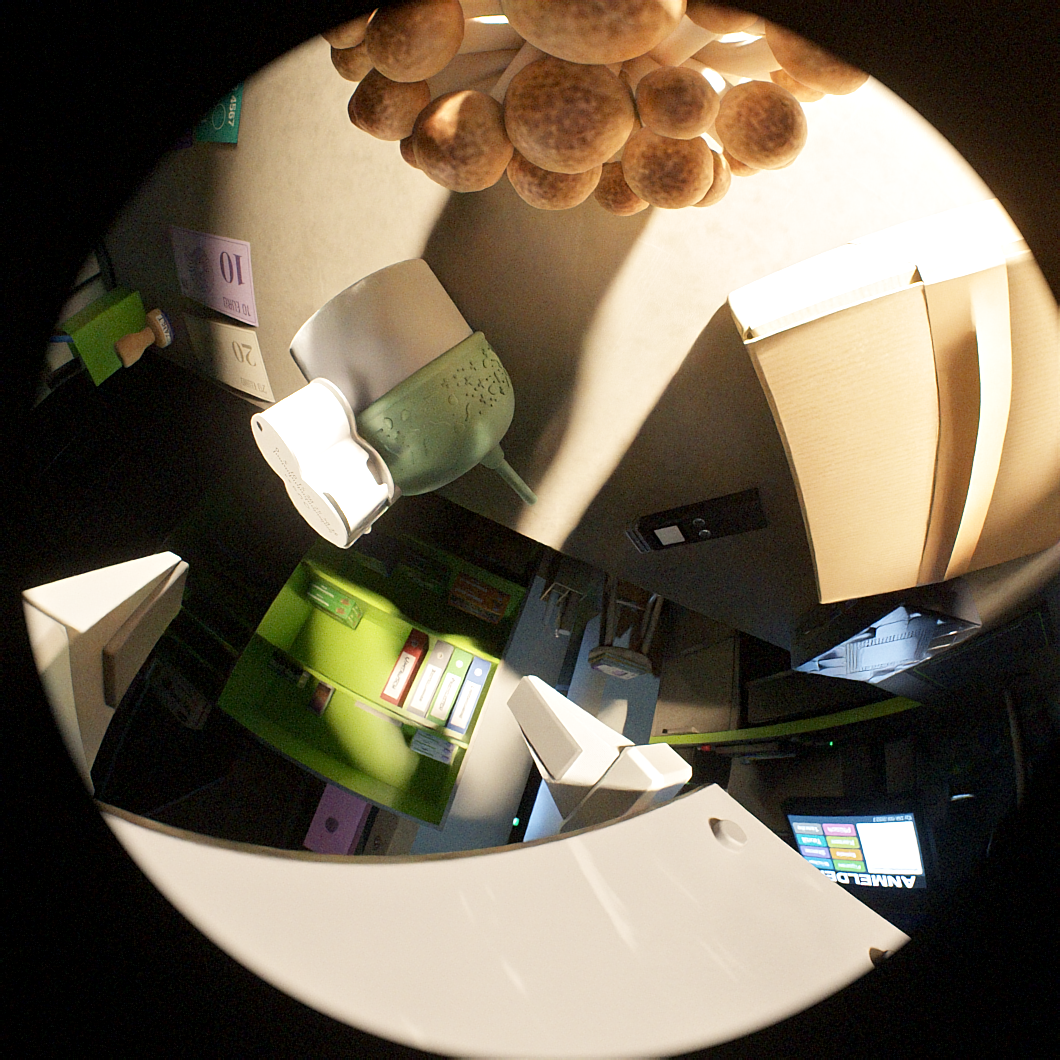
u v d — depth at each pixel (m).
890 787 0.481
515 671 1.951
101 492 0.848
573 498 0.229
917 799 0.315
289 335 0.177
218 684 1.044
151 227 0.100
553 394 0.173
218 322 0.175
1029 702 0.279
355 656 1.438
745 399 0.143
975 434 0.062
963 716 0.383
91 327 0.113
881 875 0.316
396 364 0.106
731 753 0.800
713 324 0.123
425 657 1.568
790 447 0.100
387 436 0.114
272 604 1.088
